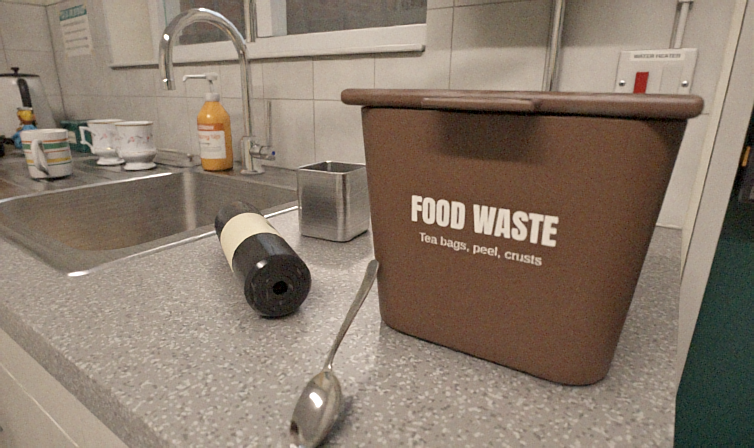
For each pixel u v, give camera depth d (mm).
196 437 227
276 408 249
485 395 261
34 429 560
